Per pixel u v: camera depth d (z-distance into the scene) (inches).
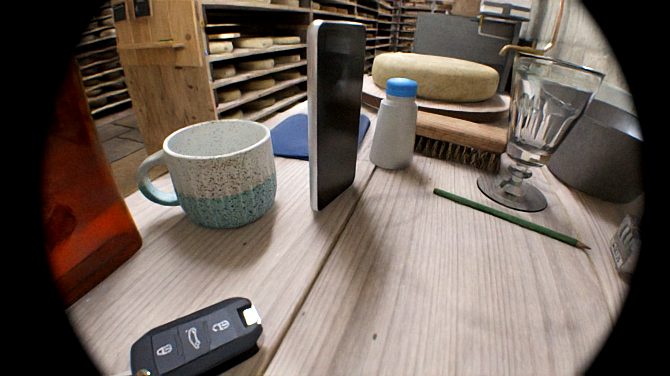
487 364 5.81
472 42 54.26
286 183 12.26
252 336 5.65
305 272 8.01
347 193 11.80
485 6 45.14
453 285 7.82
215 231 9.31
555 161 13.69
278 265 8.18
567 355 5.80
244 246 8.78
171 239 8.81
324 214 10.44
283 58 97.36
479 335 6.46
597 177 11.58
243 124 10.50
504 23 50.19
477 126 14.70
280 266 8.16
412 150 13.85
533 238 9.73
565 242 9.51
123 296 6.74
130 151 88.71
